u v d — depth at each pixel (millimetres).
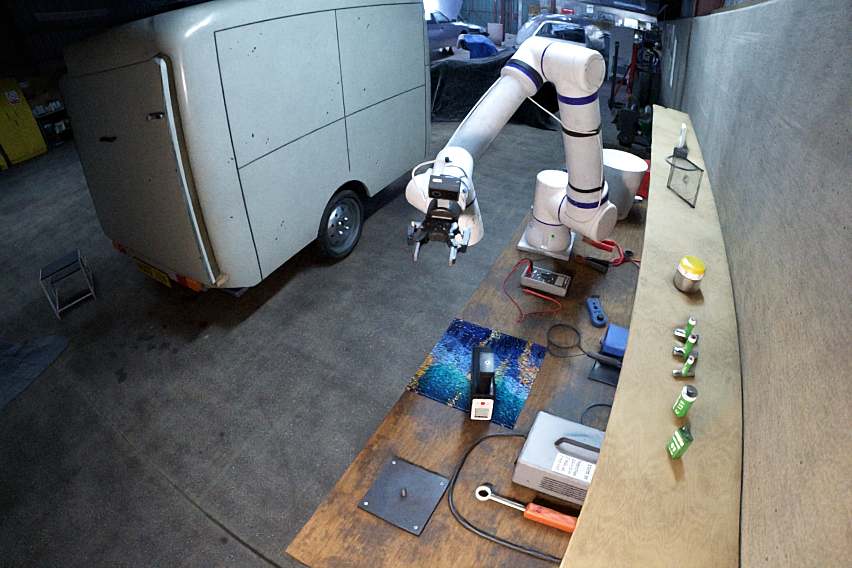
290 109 2322
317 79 2431
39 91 7344
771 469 407
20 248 3830
